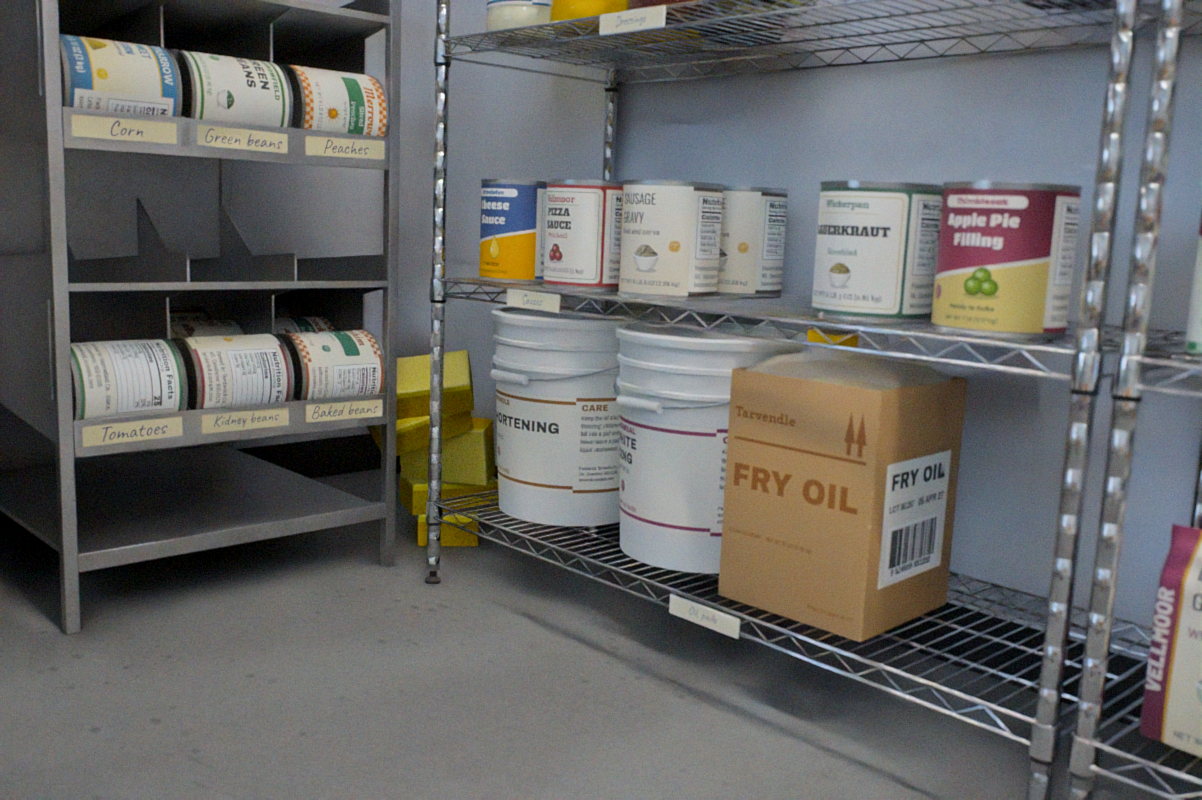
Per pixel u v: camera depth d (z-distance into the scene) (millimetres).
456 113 2679
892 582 1500
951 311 1328
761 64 2009
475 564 2238
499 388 2000
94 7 1892
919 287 1427
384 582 2107
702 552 1721
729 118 2072
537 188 1925
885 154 1840
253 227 2687
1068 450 1195
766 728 1562
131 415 1813
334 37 2143
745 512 1577
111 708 1540
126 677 1641
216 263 2203
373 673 1692
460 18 2637
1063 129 1623
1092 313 1164
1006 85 1680
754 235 1794
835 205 1433
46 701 1553
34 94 1748
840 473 1461
